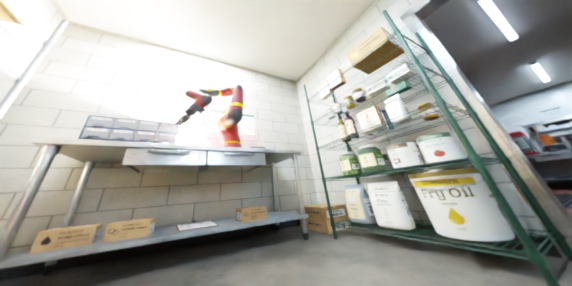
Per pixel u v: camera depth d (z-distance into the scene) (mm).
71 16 1714
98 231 986
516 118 4218
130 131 1349
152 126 1435
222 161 1276
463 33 2269
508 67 3062
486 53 2671
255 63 2516
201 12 1768
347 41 2054
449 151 827
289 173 2140
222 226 1138
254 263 955
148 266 1030
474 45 2490
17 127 1269
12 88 841
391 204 1036
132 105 1674
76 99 1499
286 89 2800
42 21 1473
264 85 2613
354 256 947
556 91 3796
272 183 1915
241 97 1504
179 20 1831
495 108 4532
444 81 1193
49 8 1520
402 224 976
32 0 924
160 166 1192
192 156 1198
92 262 1151
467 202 760
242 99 1506
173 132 1489
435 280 662
